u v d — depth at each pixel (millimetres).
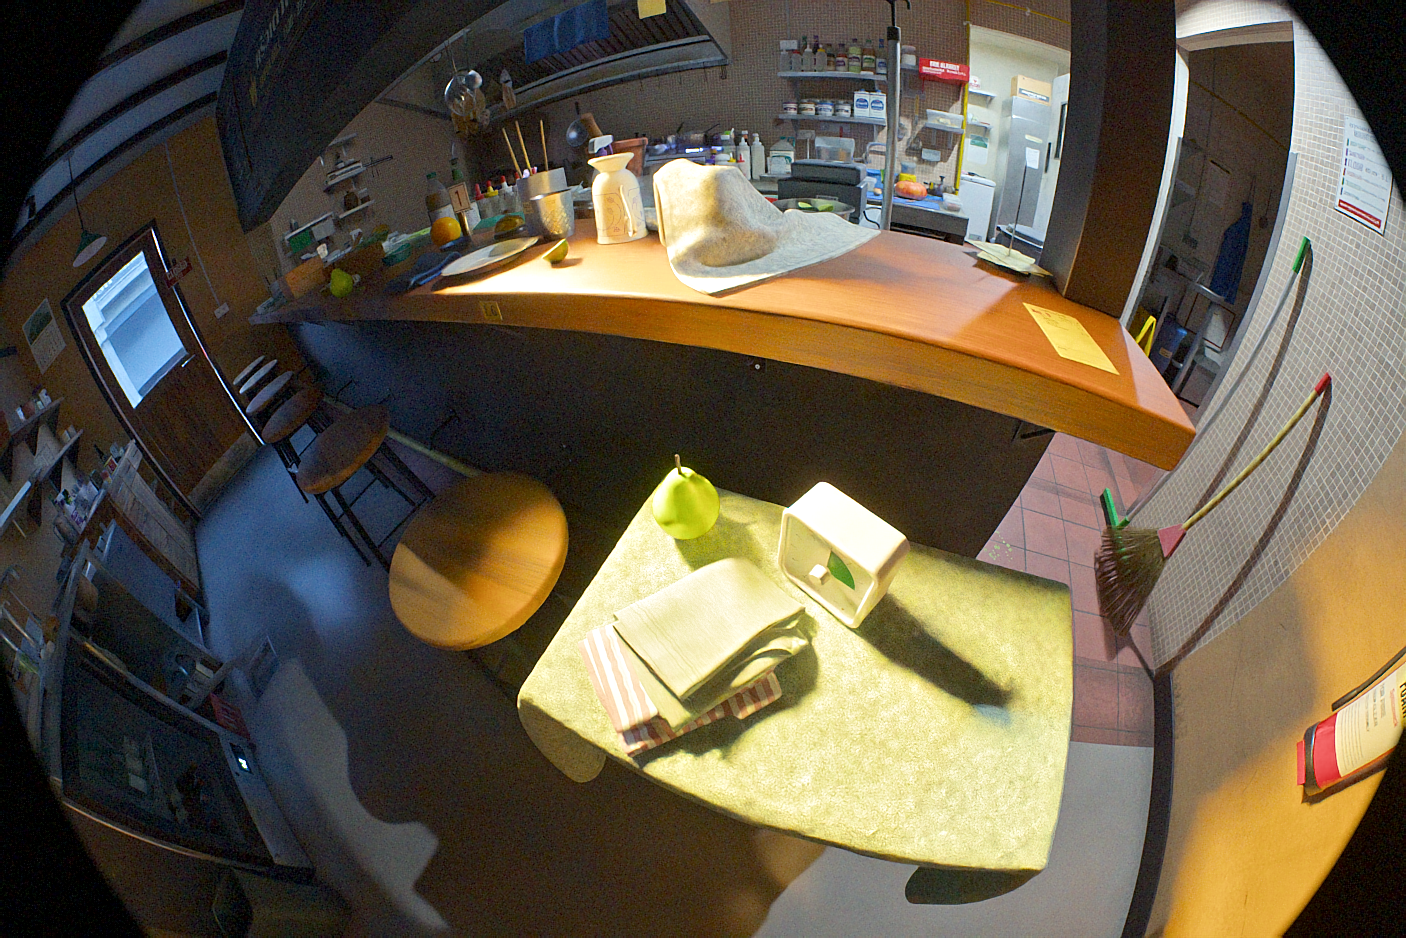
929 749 259
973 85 2756
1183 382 1656
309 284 1118
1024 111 2442
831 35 1619
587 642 333
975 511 723
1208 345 1536
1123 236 286
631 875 631
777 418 792
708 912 561
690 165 404
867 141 2088
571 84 2374
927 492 749
